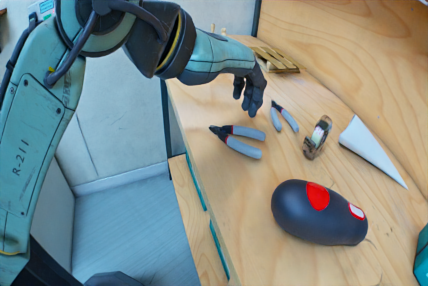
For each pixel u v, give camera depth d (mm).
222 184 299
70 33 82
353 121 368
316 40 673
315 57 701
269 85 582
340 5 510
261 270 210
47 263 312
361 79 510
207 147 354
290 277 203
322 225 197
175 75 177
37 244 293
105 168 1197
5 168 72
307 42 723
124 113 1063
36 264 267
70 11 74
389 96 409
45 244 617
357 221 202
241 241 236
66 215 948
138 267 956
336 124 477
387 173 341
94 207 1159
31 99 79
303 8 690
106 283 647
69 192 1066
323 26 618
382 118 451
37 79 79
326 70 660
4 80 59
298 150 376
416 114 315
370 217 264
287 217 210
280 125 398
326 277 199
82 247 940
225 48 198
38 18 492
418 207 271
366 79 489
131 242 1053
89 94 885
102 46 104
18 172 84
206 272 824
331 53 616
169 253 1051
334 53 602
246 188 298
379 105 455
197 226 988
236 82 335
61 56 87
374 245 223
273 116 425
